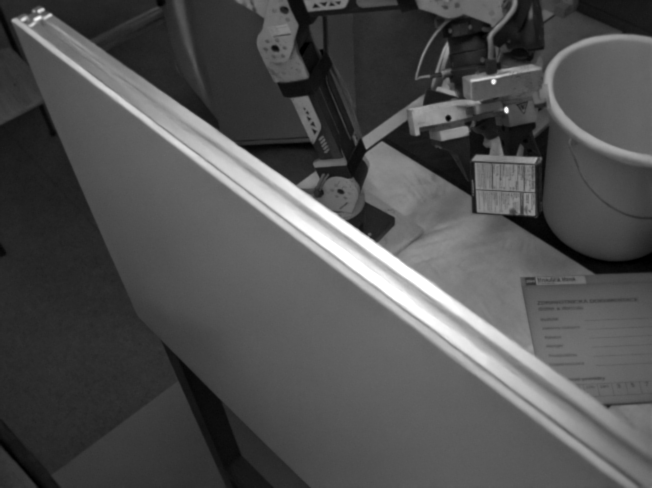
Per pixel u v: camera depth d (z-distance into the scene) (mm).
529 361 433
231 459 1554
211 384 1032
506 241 1211
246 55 2204
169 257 795
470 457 507
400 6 829
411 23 3032
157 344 2050
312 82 967
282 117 2395
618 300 1110
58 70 706
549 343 1069
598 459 389
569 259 1177
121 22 3185
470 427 478
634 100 1175
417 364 482
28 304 2171
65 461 1825
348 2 847
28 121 2761
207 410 1361
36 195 2483
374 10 845
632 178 985
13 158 2622
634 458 394
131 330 2087
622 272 1153
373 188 1310
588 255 1165
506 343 443
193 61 2478
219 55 2203
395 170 1337
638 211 1041
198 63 2430
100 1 3324
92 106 689
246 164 563
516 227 1230
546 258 1182
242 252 609
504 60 1376
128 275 1022
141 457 1822
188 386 1278
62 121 807
